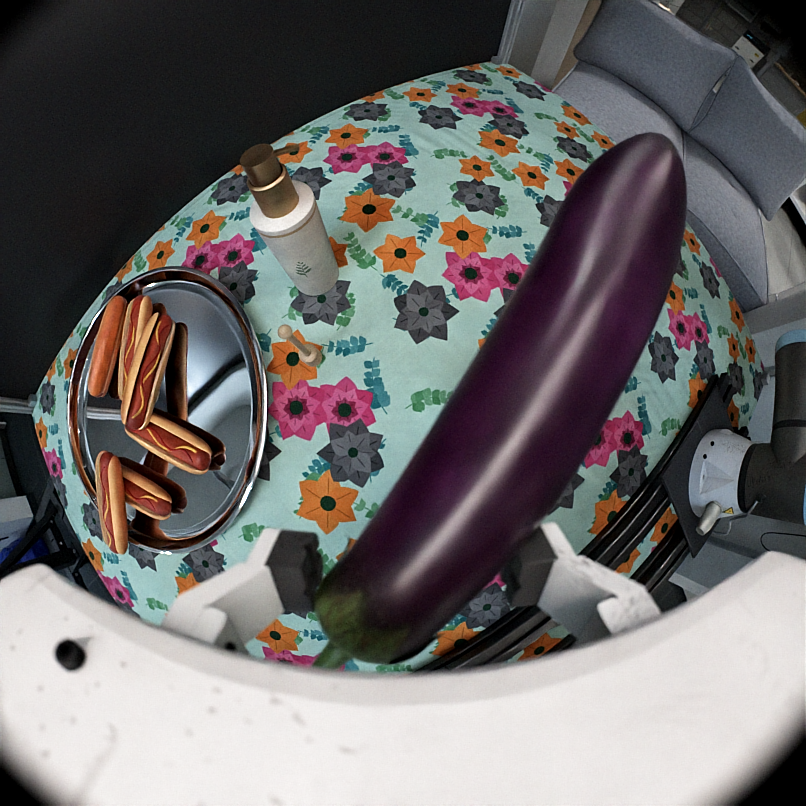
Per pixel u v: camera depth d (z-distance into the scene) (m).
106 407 0.363
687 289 0.373
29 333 0.286
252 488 0.330
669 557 0.296
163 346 0.344
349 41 0.276
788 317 0.447
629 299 0.067
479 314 0.369
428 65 0.390
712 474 0.266
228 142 0.344
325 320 0.370
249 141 0.368
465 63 0.413
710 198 0.637
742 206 0.628
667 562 0.295
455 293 0.371
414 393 0.361
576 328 0.067
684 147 0.703
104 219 0.288
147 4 0.083
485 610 0.335
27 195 0.152
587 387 0.066
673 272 0.074
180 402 0.362
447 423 0.075
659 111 0.674
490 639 0.305
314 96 0.356
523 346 0.072
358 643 0.059
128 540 0.321
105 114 0.164
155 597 0.336
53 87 0.087
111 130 0.189
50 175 0.163
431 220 0.381
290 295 0.373
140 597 0.336
